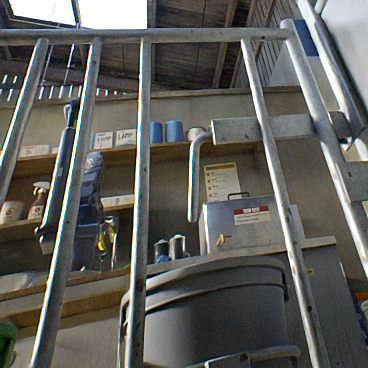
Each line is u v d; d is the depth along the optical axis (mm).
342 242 2601
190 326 514
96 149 2517
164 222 2497
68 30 741
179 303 529
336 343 1757
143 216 535
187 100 3168
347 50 765
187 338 508
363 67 709
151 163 2748
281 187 595
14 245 2308
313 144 3077
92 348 1580
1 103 2879
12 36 713
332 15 827
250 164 2865
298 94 3411
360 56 719
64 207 531
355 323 1817
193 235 2472
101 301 1361
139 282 485
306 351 1719
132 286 483
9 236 2268
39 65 684
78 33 740
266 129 663
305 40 891
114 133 2863
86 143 598
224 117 3112
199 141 664
